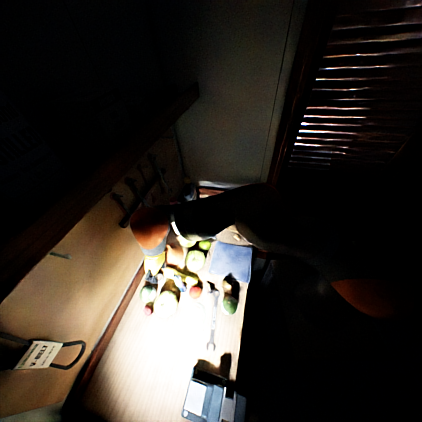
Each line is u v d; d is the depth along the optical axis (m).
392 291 0.423
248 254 0.873
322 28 0.598
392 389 1.137
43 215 0.249
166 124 0.530
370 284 0.430
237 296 0.753
